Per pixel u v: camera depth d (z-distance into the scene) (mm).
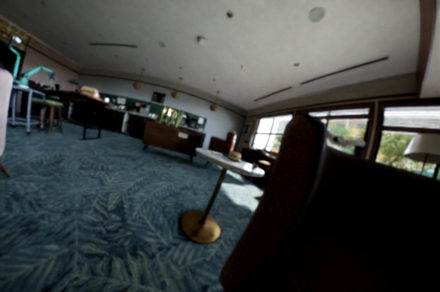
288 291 58
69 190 431
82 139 1347
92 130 2354
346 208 144
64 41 1021
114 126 3011
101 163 937
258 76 1891
